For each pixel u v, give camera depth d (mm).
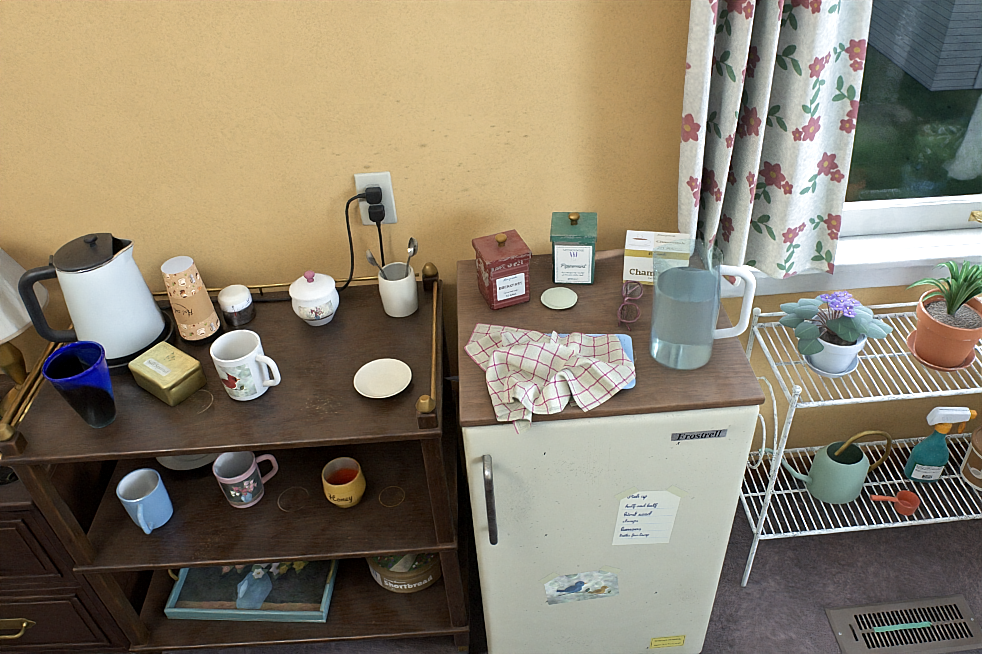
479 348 1288
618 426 1197
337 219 1525
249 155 1429
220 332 1467
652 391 1196
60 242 1522
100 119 1368
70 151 1403
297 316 1496
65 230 1505
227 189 1470
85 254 1296
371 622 1639
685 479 1286
